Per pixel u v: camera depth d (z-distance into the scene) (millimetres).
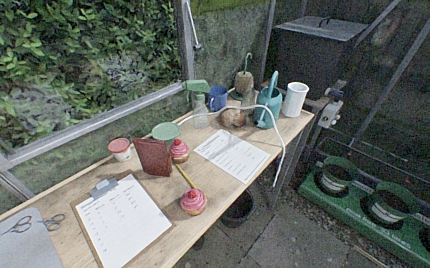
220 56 1234
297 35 905
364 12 1264
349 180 1285
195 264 1098
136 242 435
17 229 450
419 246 1082
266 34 1049
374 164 1671
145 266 405
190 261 1109
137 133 1038
